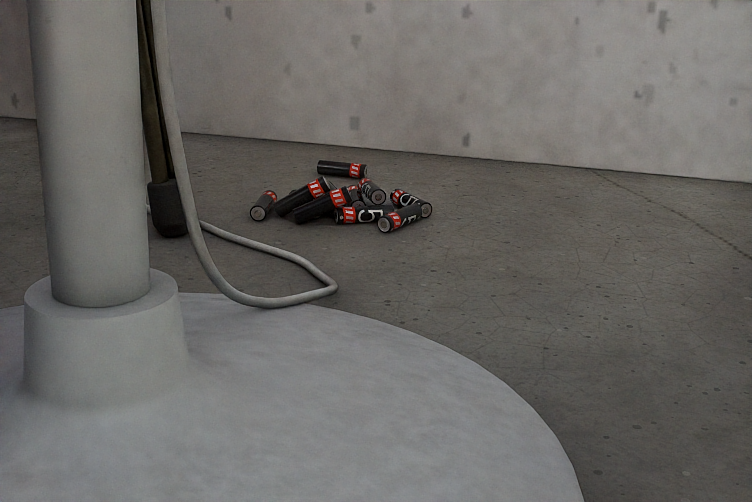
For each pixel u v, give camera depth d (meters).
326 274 0.697
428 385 0.461
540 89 1.000
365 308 0.639
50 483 0.350
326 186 0.811
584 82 0.986
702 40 0.942
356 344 0.500
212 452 0.373
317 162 1.008
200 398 0.396
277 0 1.048
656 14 0.946
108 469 0.357
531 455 0.420
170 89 0.424
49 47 0.341
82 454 0.361
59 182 0.357
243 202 0.863
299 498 0.356
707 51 0.944
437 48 1.017
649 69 0.964
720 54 0.941
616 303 0.657
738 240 0.795
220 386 0.415
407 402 0.439
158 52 0.416
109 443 0.365
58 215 0.362
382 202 0.818
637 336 0.606
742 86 0.945
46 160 0.358
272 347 0.477
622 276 0.708
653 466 0.461
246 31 1.069
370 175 0.963
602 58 0.973
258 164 0.994
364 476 0.375
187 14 1.082
